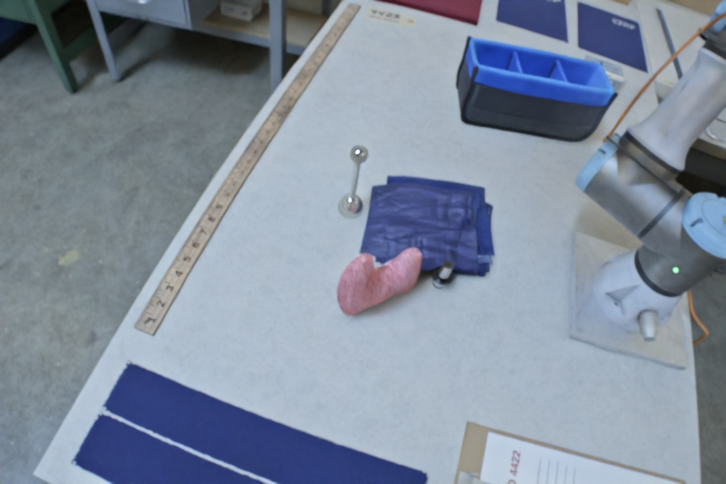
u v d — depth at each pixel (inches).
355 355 23.62
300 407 21.87
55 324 52.91
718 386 56.63
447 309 25.57
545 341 25.00
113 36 73.77
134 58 82.47
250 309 24.44
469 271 26.02
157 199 64.77
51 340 51.75
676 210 20.64
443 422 22.07
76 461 19.18
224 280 25.21
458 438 21.69
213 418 21.08
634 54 44.11
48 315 53.42
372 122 33.30
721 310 63.72
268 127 31.75
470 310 25.67
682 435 22.48
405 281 23.36
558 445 21.81
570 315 25.87
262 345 23.41
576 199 31.29
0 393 47.51
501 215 29.70
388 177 29.64
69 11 90.40
